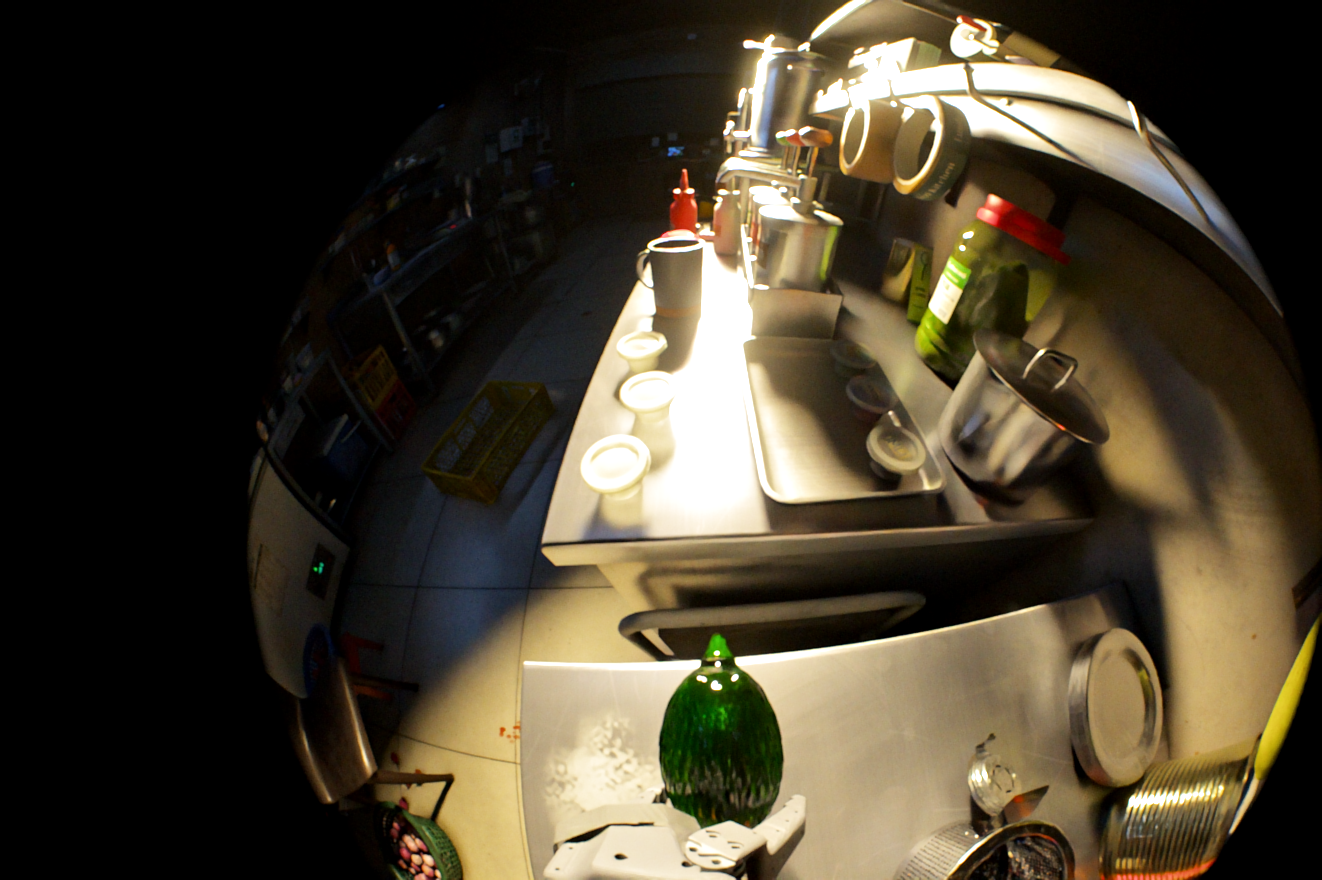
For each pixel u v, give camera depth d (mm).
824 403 402
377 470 1094
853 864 172
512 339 1759
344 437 790
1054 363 326
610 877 60
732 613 369
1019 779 210
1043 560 503
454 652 834
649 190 3180
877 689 243
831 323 445
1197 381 206
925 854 163
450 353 1647
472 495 1125
